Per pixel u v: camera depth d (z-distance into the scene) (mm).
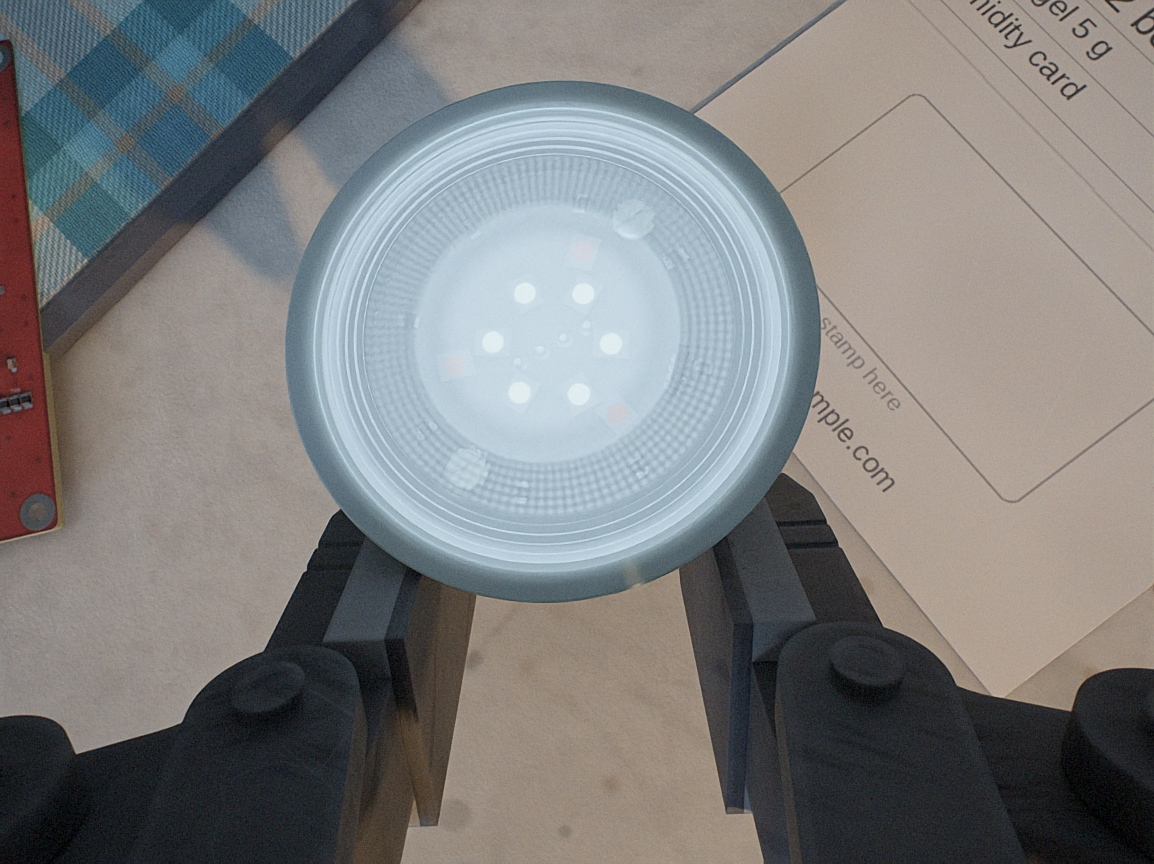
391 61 152
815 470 130
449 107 79
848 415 131
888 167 138
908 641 60
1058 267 132
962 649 123
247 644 136
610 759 127
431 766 73
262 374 143
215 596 137
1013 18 140
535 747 128
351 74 152
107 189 148
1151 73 136
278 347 144
